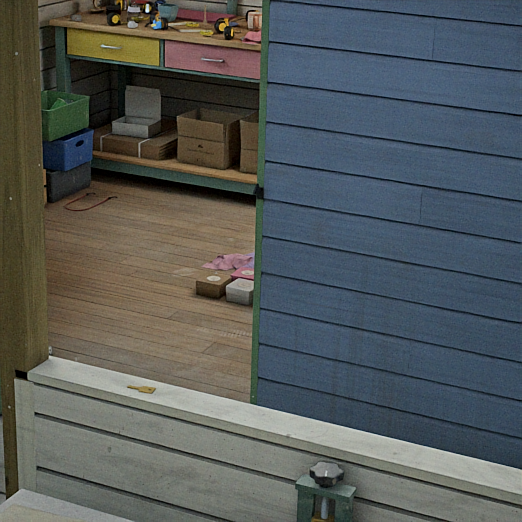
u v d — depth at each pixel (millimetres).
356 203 3721
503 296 3613
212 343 5165
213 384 4809
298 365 3977
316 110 3685
